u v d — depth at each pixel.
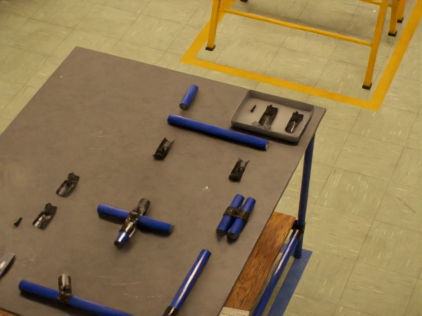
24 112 3.322
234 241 2.933
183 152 3.196
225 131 3.229
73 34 4.830
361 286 3.753
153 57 4.710
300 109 3.346
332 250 3.878
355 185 4.130
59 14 4.945
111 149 3.201
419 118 4.432
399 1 5.067
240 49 4.763
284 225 3.698
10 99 4.483
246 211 2.974
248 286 3.491
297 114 3.312
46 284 2.807
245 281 3.507
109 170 3.134
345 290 3.738
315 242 3.906
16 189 3.069
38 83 4.565
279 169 3.148
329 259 3.845
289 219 3.719
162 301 2.772
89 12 4.959
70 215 2.996
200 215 3.004
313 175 4.168
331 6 5.025
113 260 2.874
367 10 5.006
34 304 2.756
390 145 4.305
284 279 3.772
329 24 4.916
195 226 2.972
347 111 4.458
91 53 3.550
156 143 3.224
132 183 3.095
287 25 4.571
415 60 4.726
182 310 2.751
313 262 3.834
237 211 2.965
